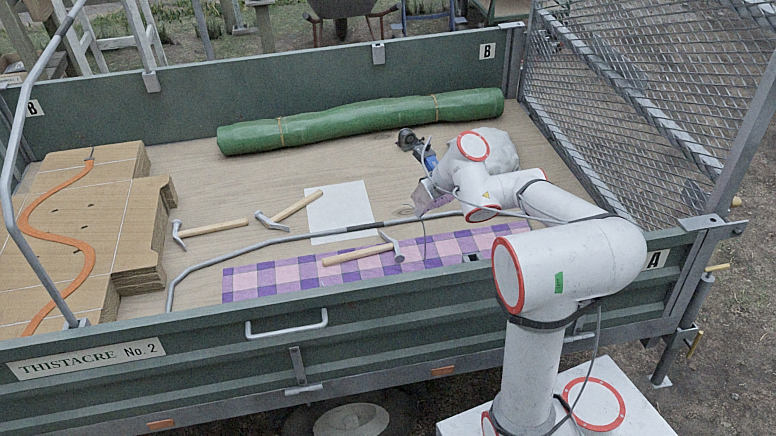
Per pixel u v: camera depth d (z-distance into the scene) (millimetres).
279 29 4463
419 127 2217
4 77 3182
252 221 1824
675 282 1365
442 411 1876
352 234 1753
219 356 1220
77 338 1104
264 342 1229
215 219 1840
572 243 788
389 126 2178
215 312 1134
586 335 1419
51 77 3309
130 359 1191
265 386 1322
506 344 926
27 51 3088
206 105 2134
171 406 1304
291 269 1647
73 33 3171
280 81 2127
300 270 1643
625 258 790
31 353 1107
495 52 2217
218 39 4366
